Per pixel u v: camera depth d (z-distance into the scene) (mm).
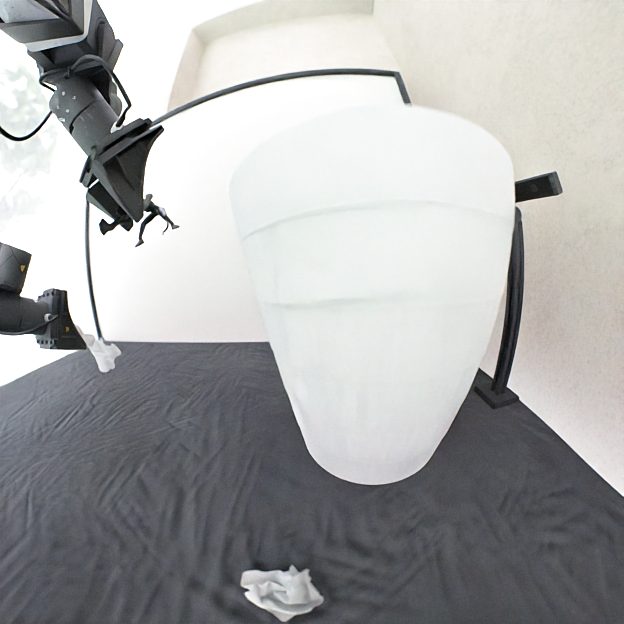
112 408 285
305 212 95
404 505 135
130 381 395
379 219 83
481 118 270
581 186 100
